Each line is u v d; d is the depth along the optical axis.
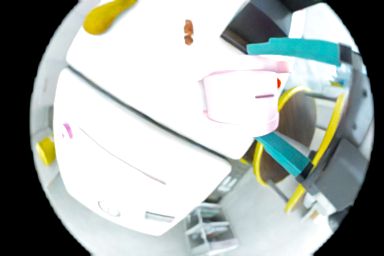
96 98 0.177
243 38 0.182
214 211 1.172
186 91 0.216
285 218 0.561
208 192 0.315
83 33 0.100
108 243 0.283
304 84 1.190
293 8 0.077
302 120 0.398
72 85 0.138
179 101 0.219
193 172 0.277
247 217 0.907
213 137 0.258
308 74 1.165
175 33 0.175
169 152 0.246
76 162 0.178
